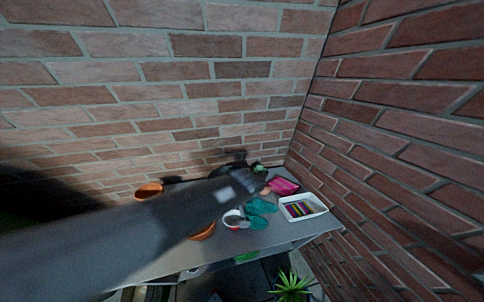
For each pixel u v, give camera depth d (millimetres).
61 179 664
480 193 277
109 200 854
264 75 530
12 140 492
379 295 536
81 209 855
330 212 677
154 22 367
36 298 68
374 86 392
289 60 512
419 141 338
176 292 909
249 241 528
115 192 817
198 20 383
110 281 91
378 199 456
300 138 748
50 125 488
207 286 930
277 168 922
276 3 396
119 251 95
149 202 135
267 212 635
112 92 460
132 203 133
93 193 778
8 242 78
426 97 309
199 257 485
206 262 471
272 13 408
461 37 255
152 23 368
